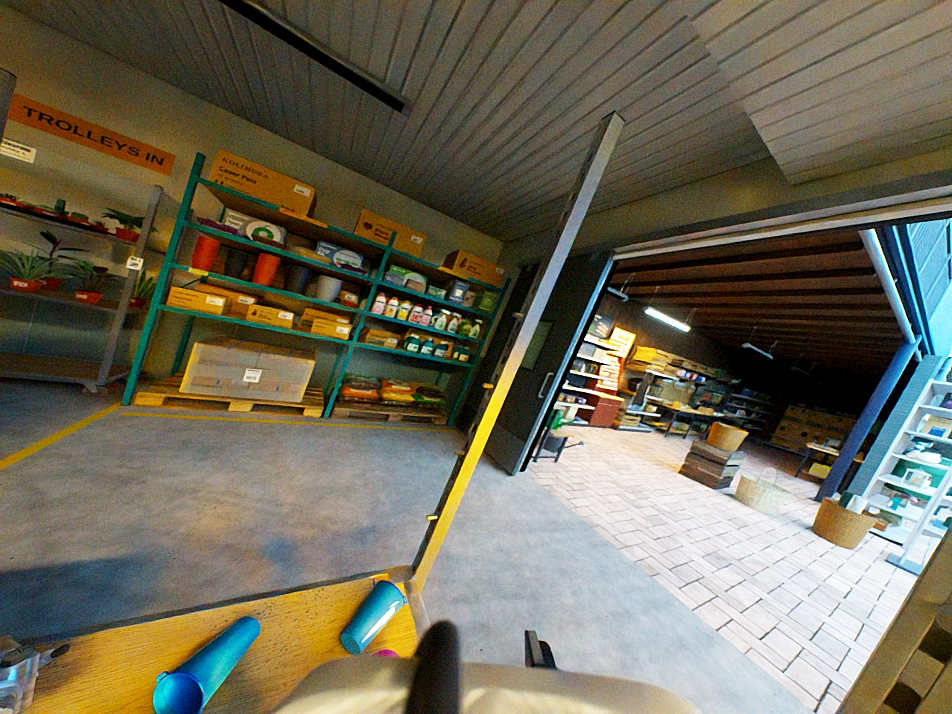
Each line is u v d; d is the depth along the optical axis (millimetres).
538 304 598
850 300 3349
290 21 1514
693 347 6967
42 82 2020
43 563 955
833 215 1330
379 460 2186
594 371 5418
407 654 487
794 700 1114
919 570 2527
